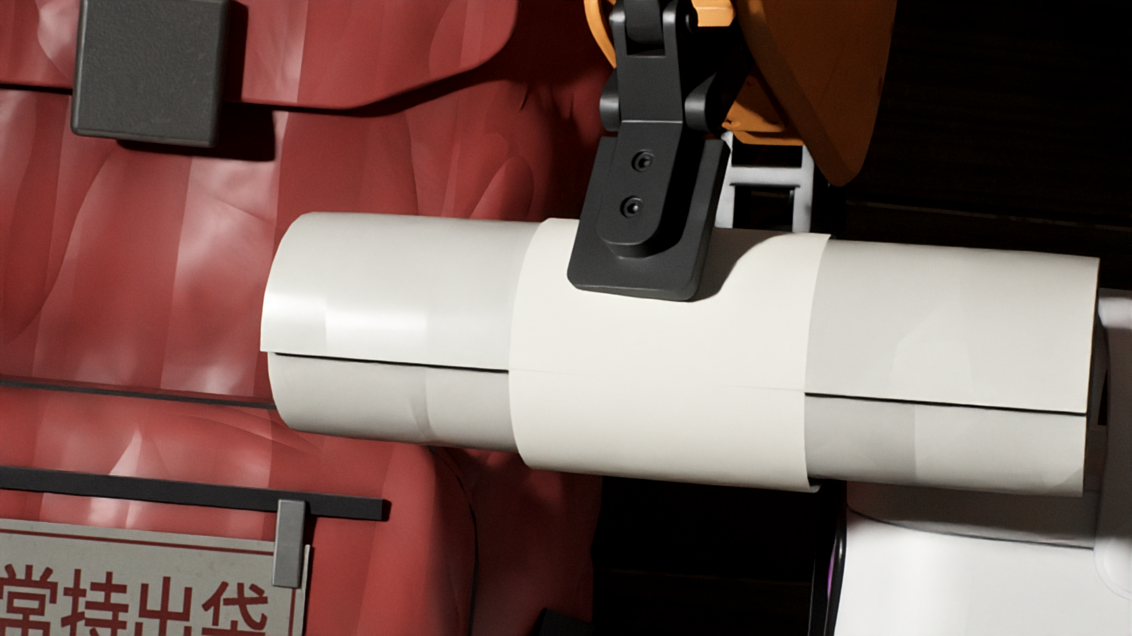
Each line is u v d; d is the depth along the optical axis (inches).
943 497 23.20
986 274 20.13
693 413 20.39
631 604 40.06
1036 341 19.62
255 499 25.48
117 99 25.81
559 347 20.58
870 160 39.88
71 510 25.40
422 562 25.78
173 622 25.50
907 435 20.16
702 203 20.46
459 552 26.09
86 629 25.44
